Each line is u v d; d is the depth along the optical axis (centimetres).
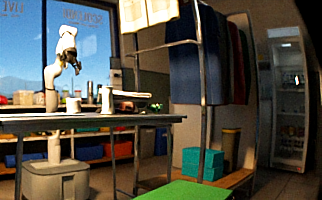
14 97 254.8
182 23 141.4
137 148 154.5
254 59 144.5
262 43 242.8
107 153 298.8
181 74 150.8
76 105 111.8
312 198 105.8
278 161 196.0
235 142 158.0
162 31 370.8
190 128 248.0
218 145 191.3
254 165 151.6
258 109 147.0
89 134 269.5
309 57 167.9
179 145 266.5
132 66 344.9
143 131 323.8
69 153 291.8
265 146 220.0
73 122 76.2
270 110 211.0
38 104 267.4
